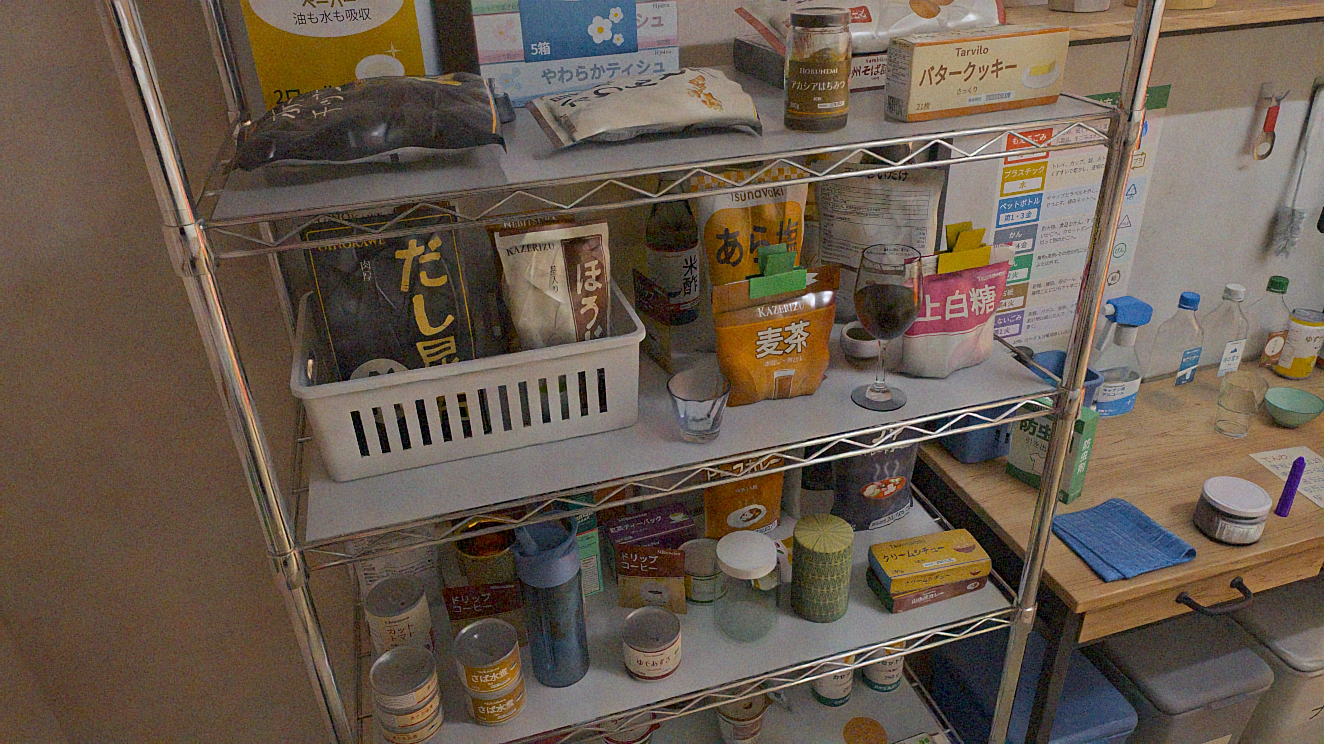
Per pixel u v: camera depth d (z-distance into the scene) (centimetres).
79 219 107.1
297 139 74.4
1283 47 144.7
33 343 111.8
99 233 108.4
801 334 102.2
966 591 124.8
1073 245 150.5
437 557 124.3
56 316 111.2
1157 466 146.2
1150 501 138.4
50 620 129.5
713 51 120.2
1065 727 153.4
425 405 92.4
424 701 104.0
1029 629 123.1
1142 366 168.7
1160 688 159.9
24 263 107.5
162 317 115.0
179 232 68.6
